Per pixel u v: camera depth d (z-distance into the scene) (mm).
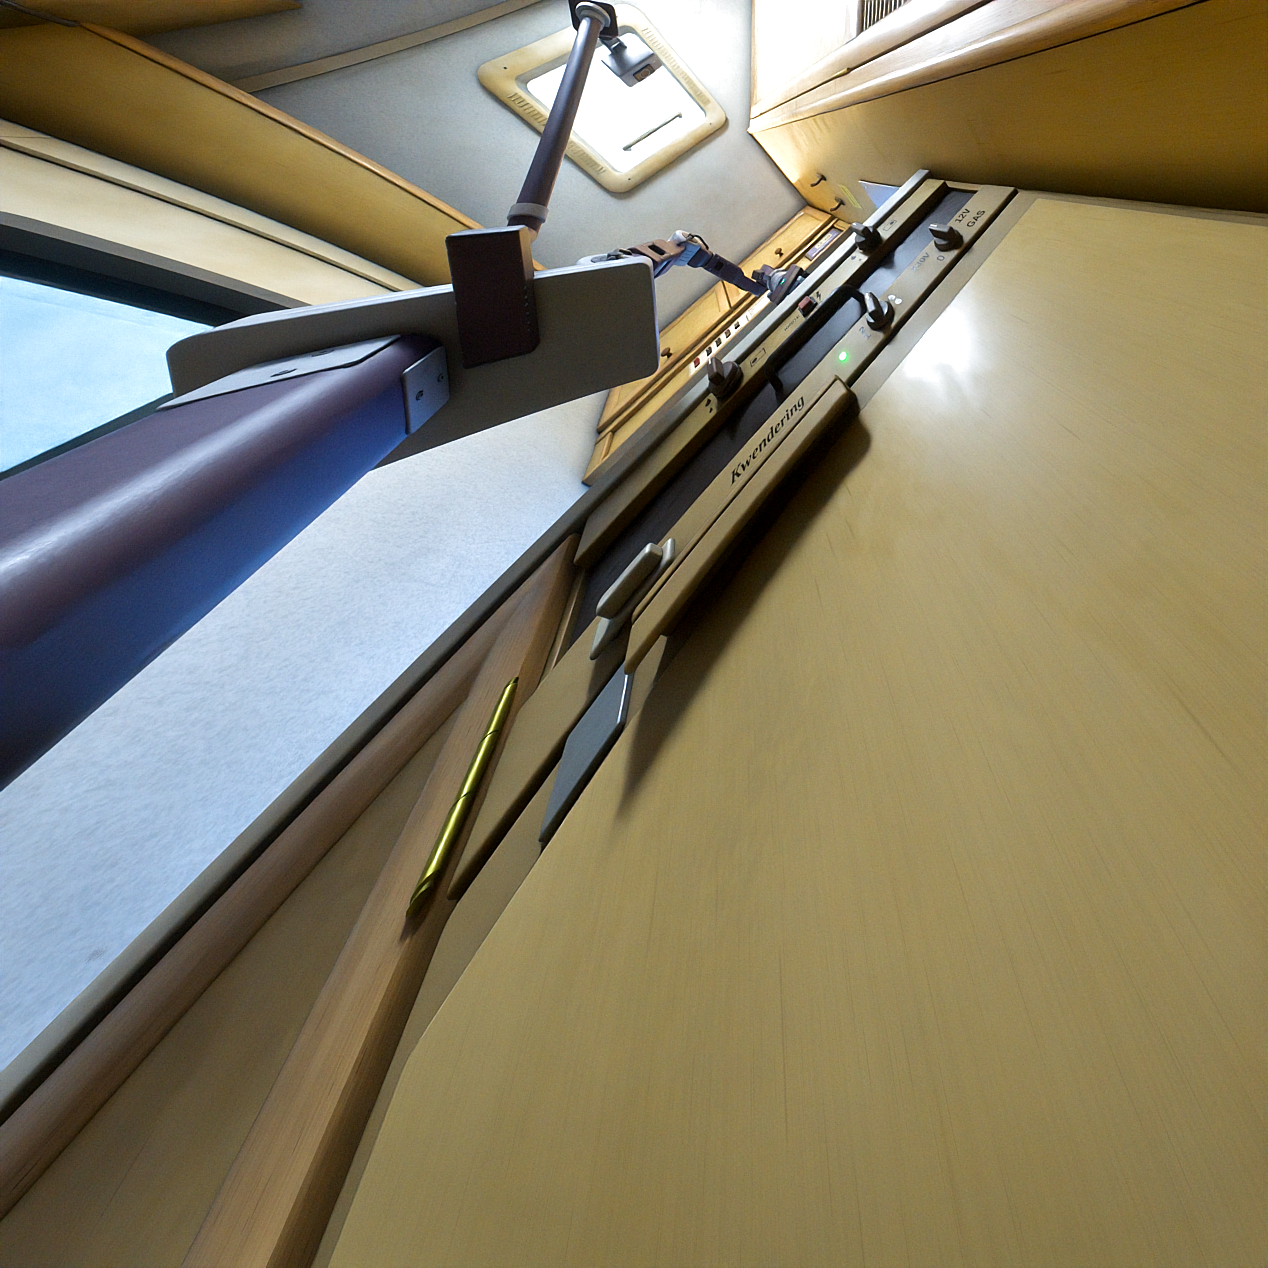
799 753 159
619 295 415
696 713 188
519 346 366
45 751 201
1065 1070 111
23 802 431
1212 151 229
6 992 404
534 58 1079
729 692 185
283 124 860
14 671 188
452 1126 166
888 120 506
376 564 595
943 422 217
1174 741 121
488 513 713
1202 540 140
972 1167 112
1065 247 269
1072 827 122
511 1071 164
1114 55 231
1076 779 125
